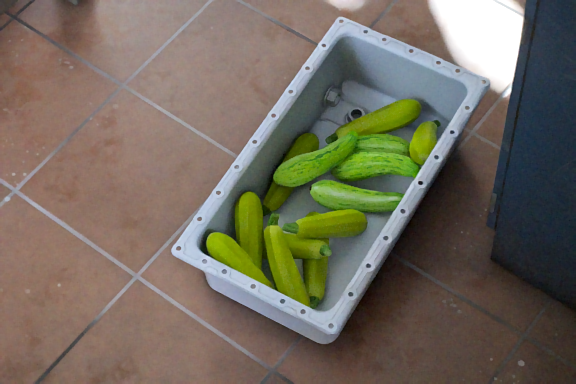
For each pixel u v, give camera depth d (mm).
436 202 2246
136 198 2272
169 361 2092
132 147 2334
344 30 2255
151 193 2277
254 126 2351
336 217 2123
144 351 2104
